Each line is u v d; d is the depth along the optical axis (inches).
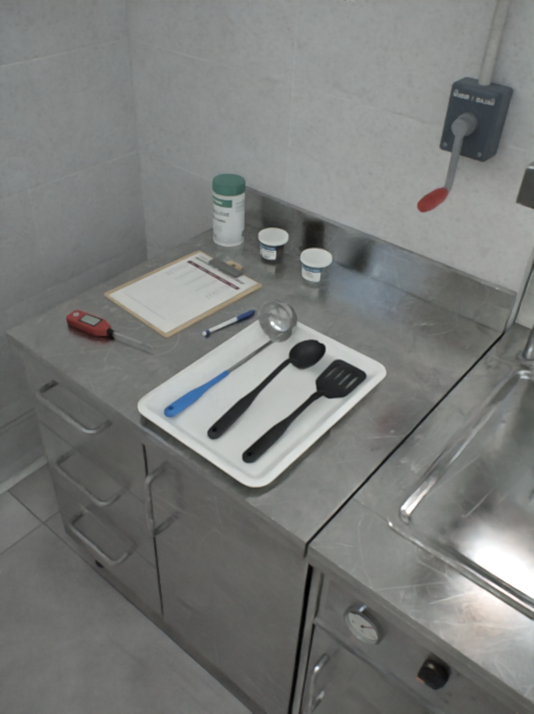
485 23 46.63
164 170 76.76
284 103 61.18
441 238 57.05
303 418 47.31
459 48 48.59
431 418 48.03
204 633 59.19
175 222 79.96
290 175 64.76
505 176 50.84
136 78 72.56
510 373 52.11
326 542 39.31
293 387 49.91
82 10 64.93
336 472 43.65
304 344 52.61
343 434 46.44
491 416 48.37
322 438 46.06
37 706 63.84
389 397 49.67
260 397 48.90
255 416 47.29
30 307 75.69
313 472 43.58
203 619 57.76
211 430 45.27
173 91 69.80
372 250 61.52
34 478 85.94
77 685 65.53
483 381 51.53
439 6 48.12
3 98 62.48
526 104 47.38
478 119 47.66
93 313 56.82
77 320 54.62
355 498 42.00
